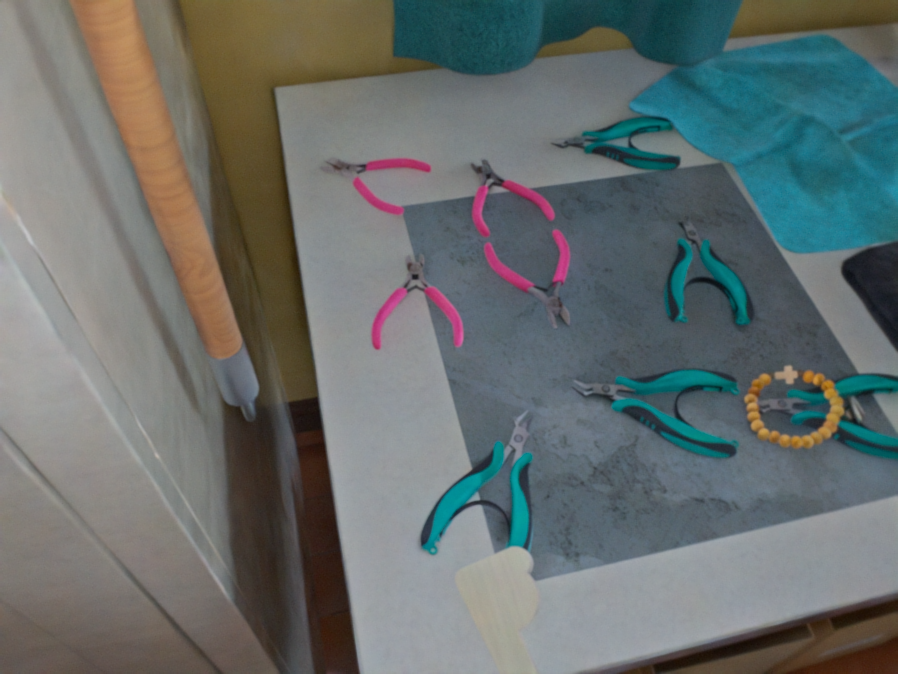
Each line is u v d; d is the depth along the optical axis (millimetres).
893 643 1268
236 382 490
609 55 926
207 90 875
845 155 792
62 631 504
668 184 784
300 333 1268
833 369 648
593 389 617
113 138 410
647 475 583
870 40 969
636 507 567
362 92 867
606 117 852
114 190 395
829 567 545
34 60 299
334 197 762
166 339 463
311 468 1439
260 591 668
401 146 812
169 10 698
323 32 851
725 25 812
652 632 514
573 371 640
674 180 788
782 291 700
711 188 782
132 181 440
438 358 647
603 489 575
